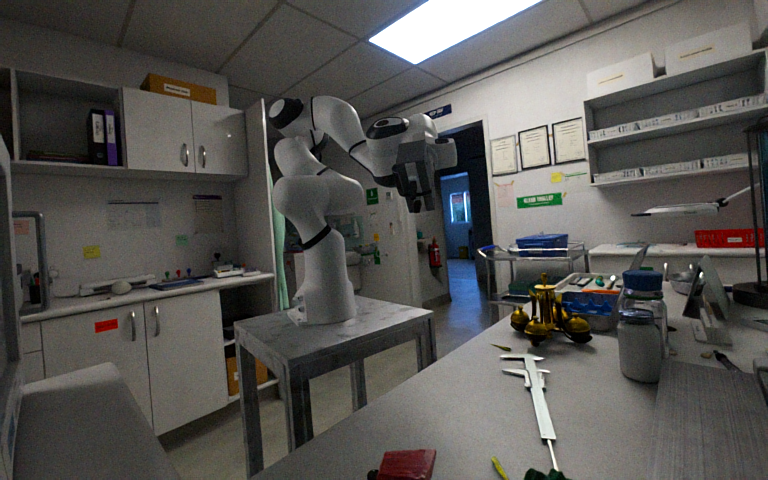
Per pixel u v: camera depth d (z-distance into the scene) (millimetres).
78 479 347
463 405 436
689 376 372
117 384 587
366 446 368
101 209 1993
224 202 2543
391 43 2335
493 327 741
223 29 2022
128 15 1820
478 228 5862
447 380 510
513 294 2455
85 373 651
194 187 2390
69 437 429
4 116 1712
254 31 2066
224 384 1922
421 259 4151
